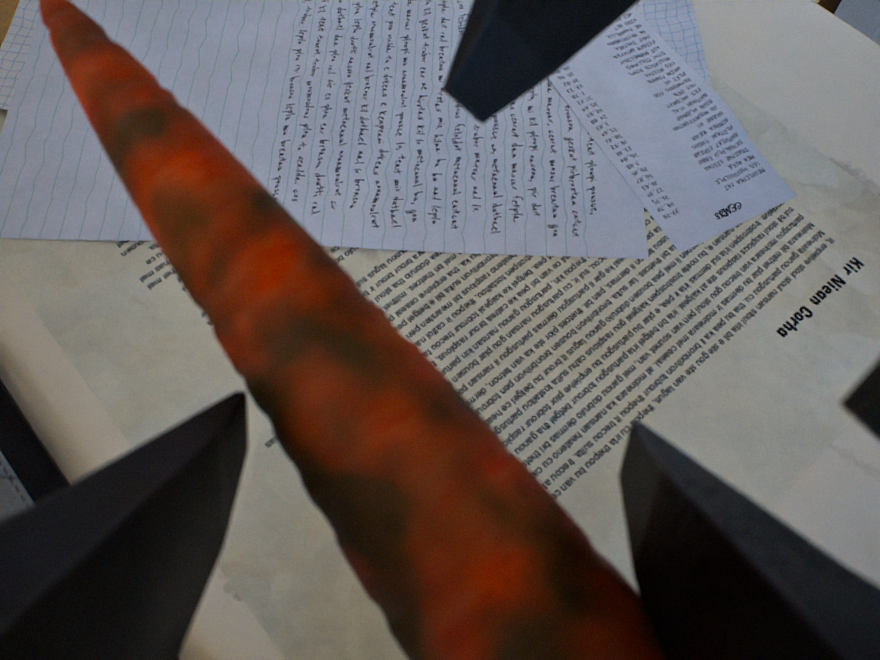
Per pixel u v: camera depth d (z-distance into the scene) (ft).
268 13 1.169
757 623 0.244
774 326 0.950
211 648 0.784
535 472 0.866
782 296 0.969
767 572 0.242
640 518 0.336
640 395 0.908
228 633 0.791
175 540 0.281
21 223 1.012
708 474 0.310
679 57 1.135
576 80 1.118
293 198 1.017
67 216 1.015
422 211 1.019
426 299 0.965
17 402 0.903
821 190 1.043
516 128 1.081
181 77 1.109
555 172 1.050
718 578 0.268
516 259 0.992
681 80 1.117
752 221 1.020
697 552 0.283
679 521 0.297
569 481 0.862
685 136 1.078
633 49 1.149
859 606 0.227
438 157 1.055
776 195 1.036
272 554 0.825
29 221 1.013
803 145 1.077
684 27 1.158
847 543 0.833
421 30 1.152
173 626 0.291
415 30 1.152
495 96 0.431
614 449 0.879
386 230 1.003
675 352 0.934
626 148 1.065
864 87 1.128
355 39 1.145
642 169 1.051
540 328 0.948
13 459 0.839
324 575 0.816
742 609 0.253
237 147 1.052
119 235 1.000
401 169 1.043
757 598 0.245
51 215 1.017
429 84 1.105
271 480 0.862
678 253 0.997
